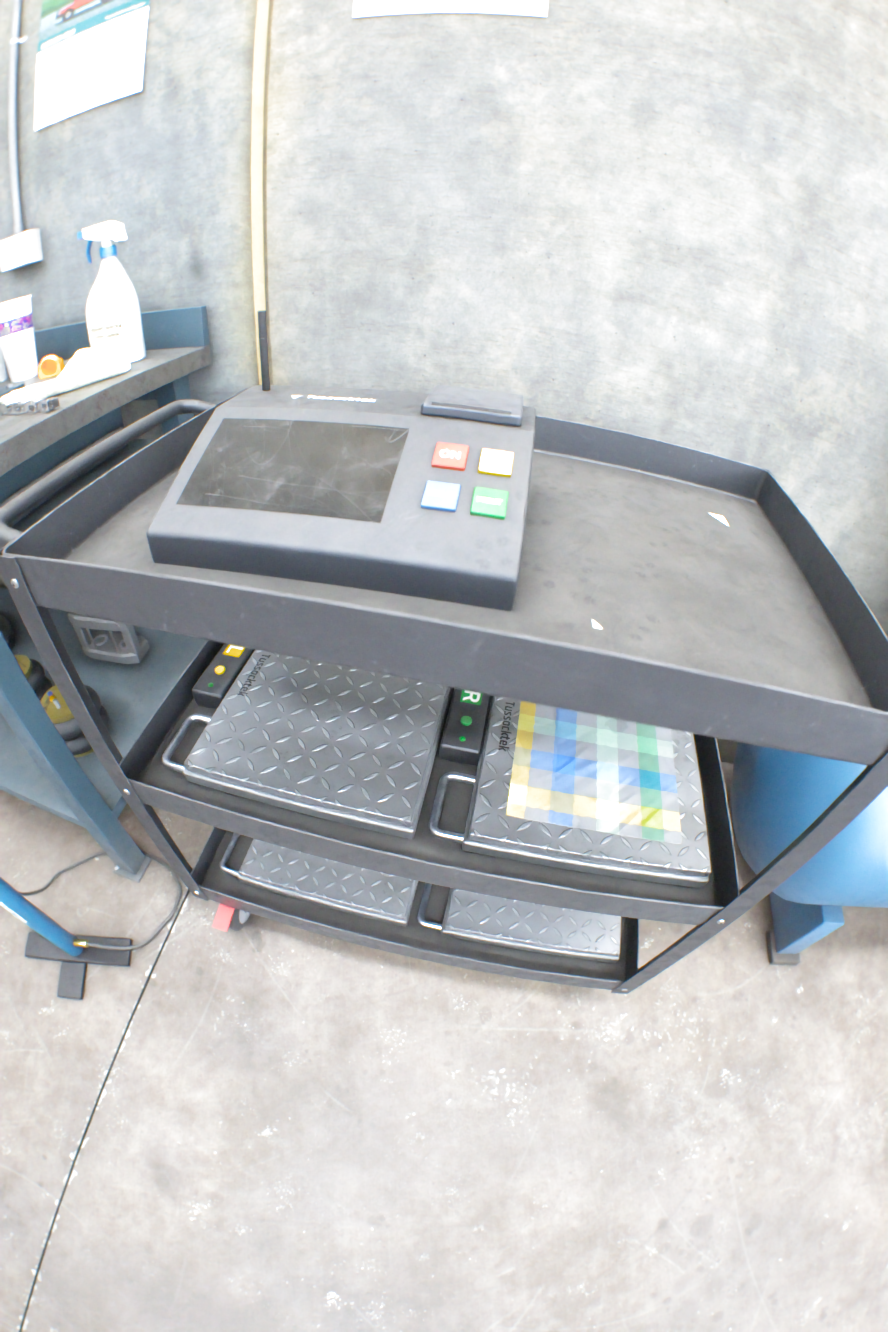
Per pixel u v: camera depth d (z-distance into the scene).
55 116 0.513
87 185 0.637
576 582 0.477
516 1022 0.873
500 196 0.622
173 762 0.675
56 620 1.313
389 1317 0.453
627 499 0.627
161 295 0.806
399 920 0.865
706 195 0.543
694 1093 0.752
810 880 0.705
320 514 0.442
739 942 0.981
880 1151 0.574
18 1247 0.400
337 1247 0.548
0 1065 0.660
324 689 0.768
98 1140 0.614
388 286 0.758
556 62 0.444
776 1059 0.780
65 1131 0.608
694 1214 0.572
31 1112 0.613
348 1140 0.697
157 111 0.538
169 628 0.396
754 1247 0.495
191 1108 0.699
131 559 0.469
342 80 0.506
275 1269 0.502
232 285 0.785
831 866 0.666
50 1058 0.703
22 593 0.405
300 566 0.442
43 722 0.707
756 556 0.557
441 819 0.671
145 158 0.606
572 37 0.406
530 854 0.615
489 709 0.782
